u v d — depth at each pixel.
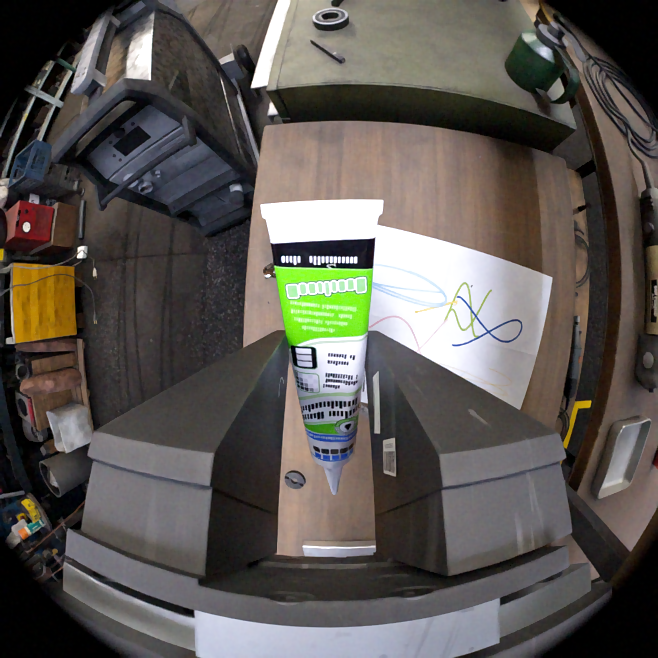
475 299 0.322
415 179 0.318
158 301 1.254
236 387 0.063
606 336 0.275
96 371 1.364
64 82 1.162
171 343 1.262
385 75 0.261
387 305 0.336
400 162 0.318
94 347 1.350
